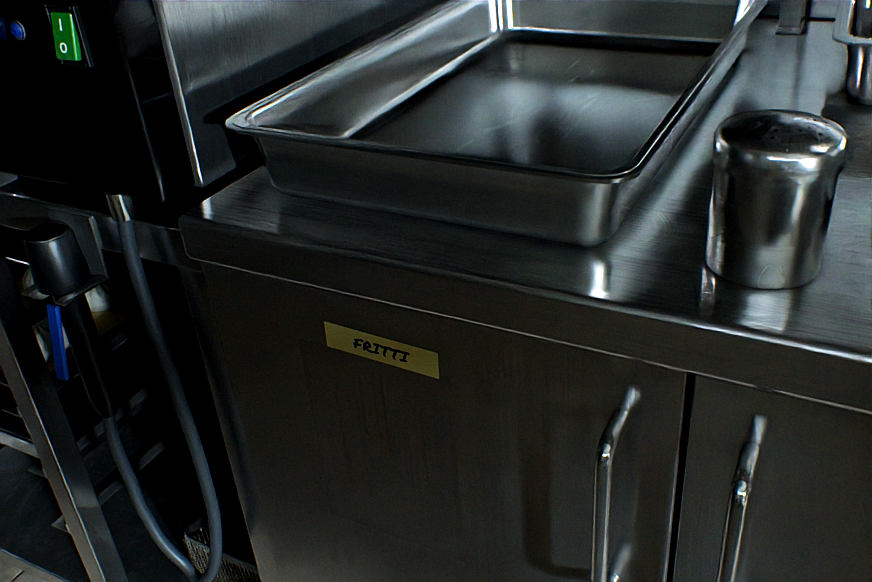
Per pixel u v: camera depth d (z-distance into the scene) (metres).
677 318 0.494
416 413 0.660
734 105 0.782
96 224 0.754
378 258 0.581
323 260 0.604
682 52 0.930
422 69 0.871
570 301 0.522
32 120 0.689
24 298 1.295
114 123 0.645
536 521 0.657
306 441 0.746
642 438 0.567
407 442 0.682
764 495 0.543
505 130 0.764
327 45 0.812
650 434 0.562
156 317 0.749
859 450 0.495
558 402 0.586
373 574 0.801
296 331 0.678
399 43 0.830
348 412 0.699
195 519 1.180
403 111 0.825
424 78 0.876
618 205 0.549
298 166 0.637
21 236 1.213
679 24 0.940
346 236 0.608
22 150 0.715
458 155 0.555
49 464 1.052
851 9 0.803
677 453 0.560
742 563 0.580
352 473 0.738
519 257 0.565
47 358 1.133
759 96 0.798
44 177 0.720
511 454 0.633
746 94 0.805
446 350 0.611
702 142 0.712
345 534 0.790
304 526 0.816
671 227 0.587
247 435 0.784
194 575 0.947
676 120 0.582
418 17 0.955
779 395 0.502
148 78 0.628
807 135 0.472
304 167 0.635
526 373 0.586
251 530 0.902
